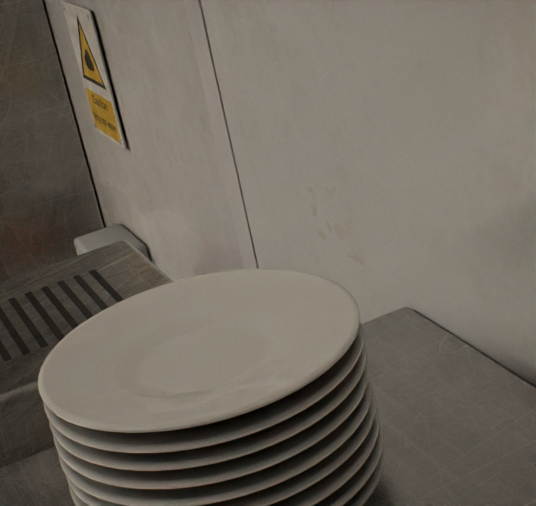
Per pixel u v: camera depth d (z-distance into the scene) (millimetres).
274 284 585
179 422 473
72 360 551
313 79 754
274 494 494
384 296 766
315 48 735
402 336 694
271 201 902
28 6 1379
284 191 869
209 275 606
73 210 1472
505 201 589
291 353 520
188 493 494
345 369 506
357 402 516
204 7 895
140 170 1241
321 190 804
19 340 952
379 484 563
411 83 637
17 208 1442
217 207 1035
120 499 498
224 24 868
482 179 602
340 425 518
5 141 1412
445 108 613
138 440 488
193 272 1182
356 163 737
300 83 775
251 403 475
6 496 619
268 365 517
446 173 635
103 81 1233
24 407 880
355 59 689
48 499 608
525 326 612
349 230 782
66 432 505
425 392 631
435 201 657
